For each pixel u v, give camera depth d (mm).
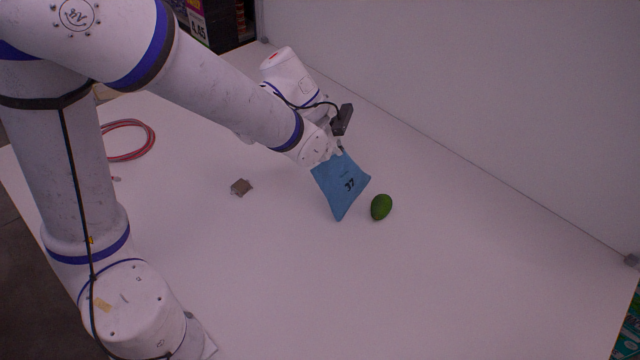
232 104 600
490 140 1331
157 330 695
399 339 976
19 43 354
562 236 1234
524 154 1266
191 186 1269
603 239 1219
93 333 641
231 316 986
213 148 1397
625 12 879
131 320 665
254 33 3078
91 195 644
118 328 654
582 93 1041
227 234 1153
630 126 997
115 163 1315
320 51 1705
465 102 1322
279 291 1042
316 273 1087
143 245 1107
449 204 1294
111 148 1362
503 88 1198
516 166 1311
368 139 1489
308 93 962
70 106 534
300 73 942
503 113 1243
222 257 1100
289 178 1324
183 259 1086
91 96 575
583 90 1035
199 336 891
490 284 1099
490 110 1270
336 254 1133
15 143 545
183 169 1318
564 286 1110
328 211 1239
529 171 1285
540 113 1155
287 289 1048
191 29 2767
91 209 659
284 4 1707
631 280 1138
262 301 1019
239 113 625
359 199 1282
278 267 1091
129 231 786
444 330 999
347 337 971
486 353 965
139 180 1271
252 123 666
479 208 1291
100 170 642
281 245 1141
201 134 1443
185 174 1303
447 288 1082
